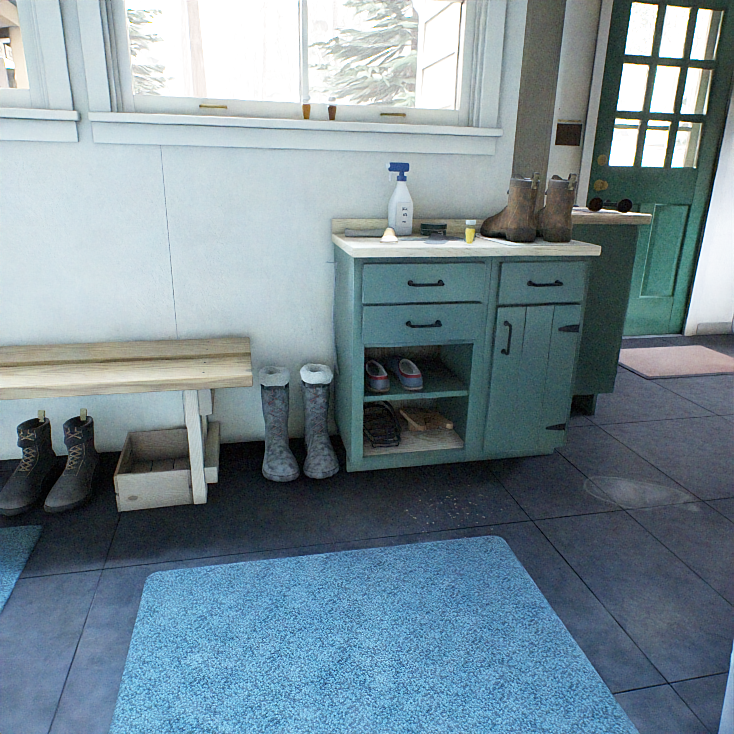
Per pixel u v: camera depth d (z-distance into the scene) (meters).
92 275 1.944
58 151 1.810
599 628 1.364
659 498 1.922
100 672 1.214
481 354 1.927
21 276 1.898
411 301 1.794
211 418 2.191
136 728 1.088
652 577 1.542
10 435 2.050
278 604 1.406
